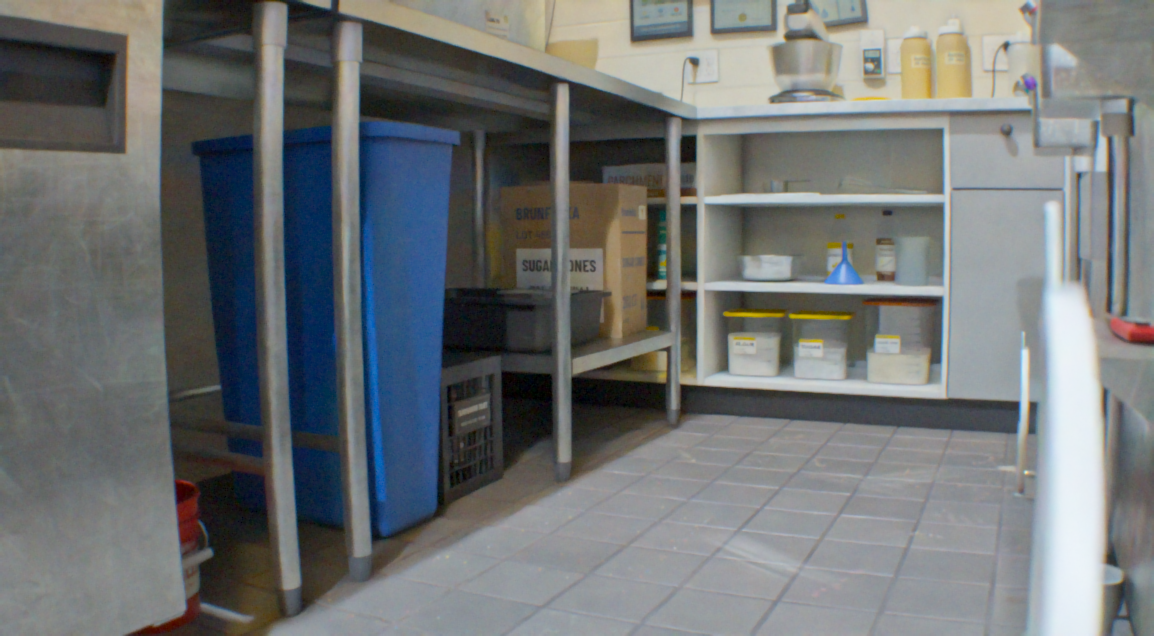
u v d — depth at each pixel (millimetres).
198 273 2065
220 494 1973
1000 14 2777
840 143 3018
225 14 1384
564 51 3455
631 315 2616
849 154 3009
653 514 1859
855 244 3025
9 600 821
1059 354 218
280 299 1288
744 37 3155
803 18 2699
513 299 2190
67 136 886
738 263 2875
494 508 1908
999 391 2468
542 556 1615
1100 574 1086
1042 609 245
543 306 2194
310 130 1616
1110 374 747
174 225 1995
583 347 2350
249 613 1328
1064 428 200
